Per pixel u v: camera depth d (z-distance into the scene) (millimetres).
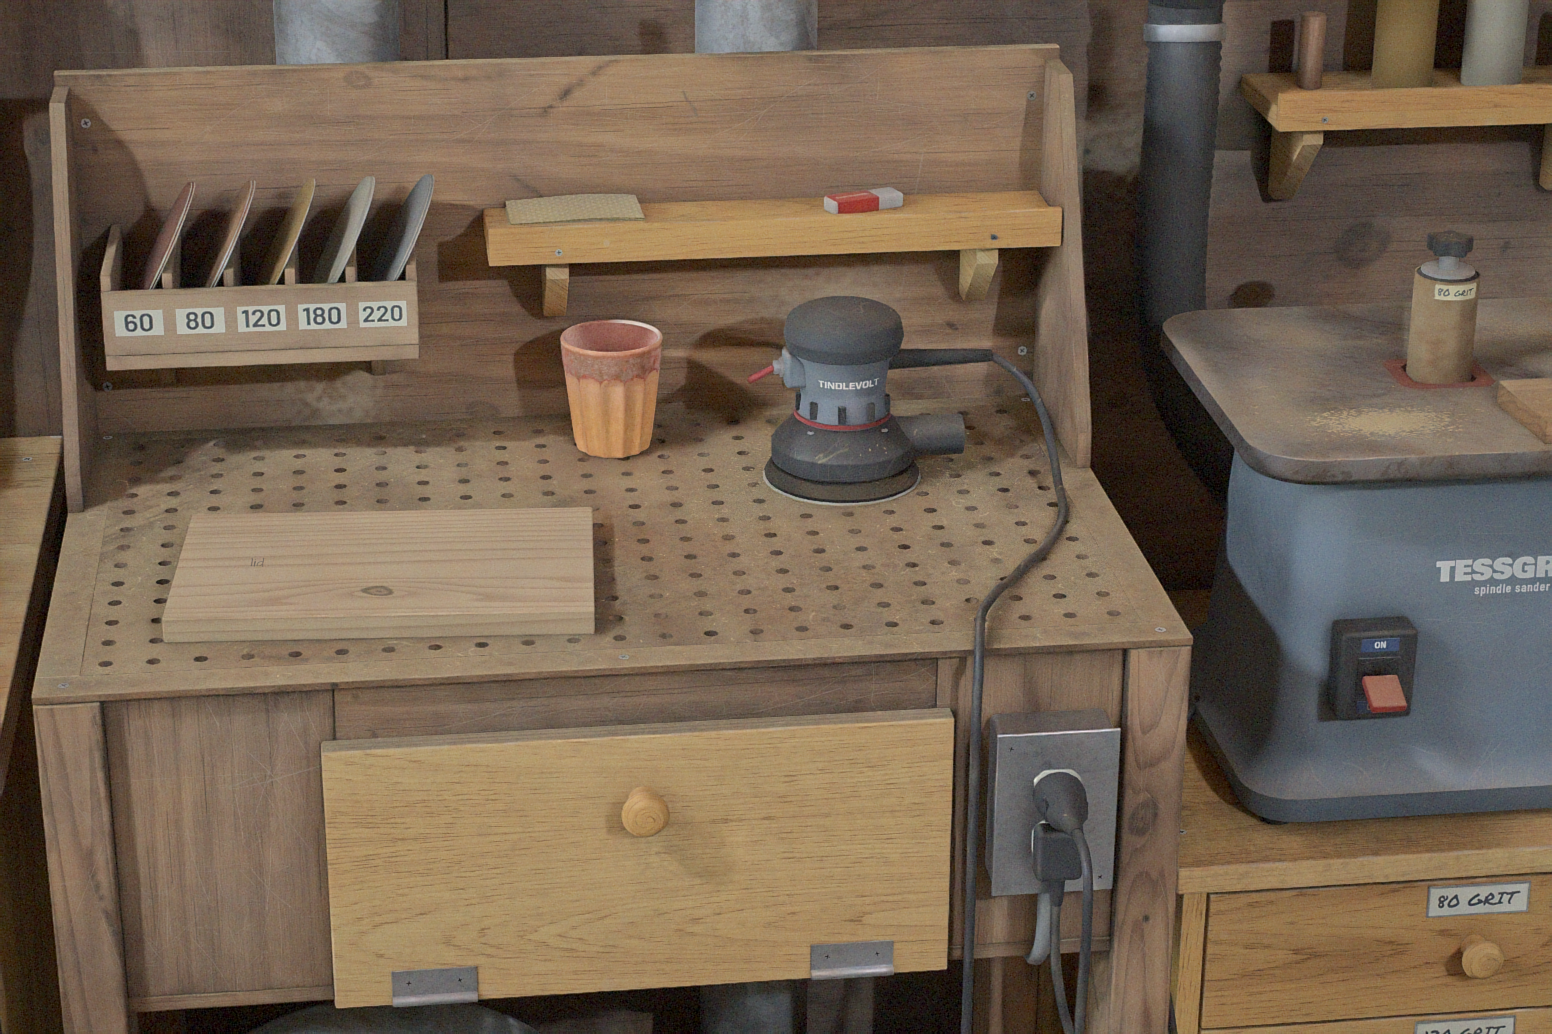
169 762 2151
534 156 2519
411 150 2504
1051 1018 2977
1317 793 2477
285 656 2167
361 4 2474
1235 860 2444
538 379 2592
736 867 2220
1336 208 2806
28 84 2608
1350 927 2480
